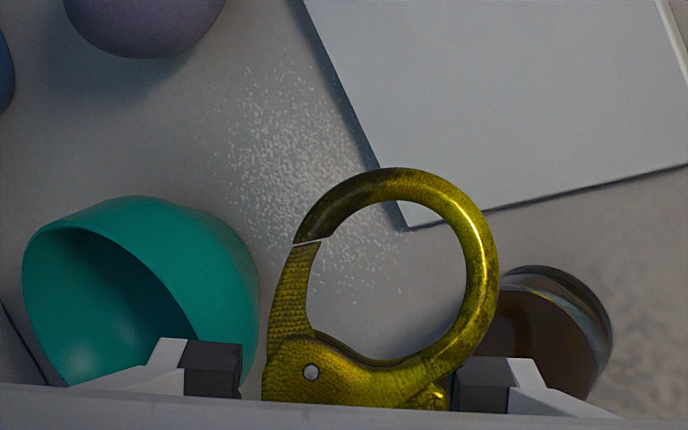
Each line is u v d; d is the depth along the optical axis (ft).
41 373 2.098
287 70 1.404
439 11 1.207
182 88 1.525
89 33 1.309
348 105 1.375
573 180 1.212
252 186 1.538
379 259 1.467
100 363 1.659
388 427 0.439
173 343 0.608
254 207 1.555
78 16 1.299
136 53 1.312
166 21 1.259
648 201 1.200
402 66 1.269
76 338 1.650
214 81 1.485
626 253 1.247
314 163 1.452
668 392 1.303
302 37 1.365
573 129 1.182
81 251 1.626
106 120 1.648
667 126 1.117
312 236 0.584
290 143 1.460
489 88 1.218
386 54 1.274
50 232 1.490
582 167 1.197
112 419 0.429
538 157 1.223
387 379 0.578
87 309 1.666
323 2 1.289
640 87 1.114
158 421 0.430
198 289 1.406
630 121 1.139
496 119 1.231
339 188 0.586
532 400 0.556
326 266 1.529
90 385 0.530
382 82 1.296
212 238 1.476
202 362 0.582
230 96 1.481
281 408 0.453
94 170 1.720
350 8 1.272
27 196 1.858
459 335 0.575
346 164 1.422
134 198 1.501
